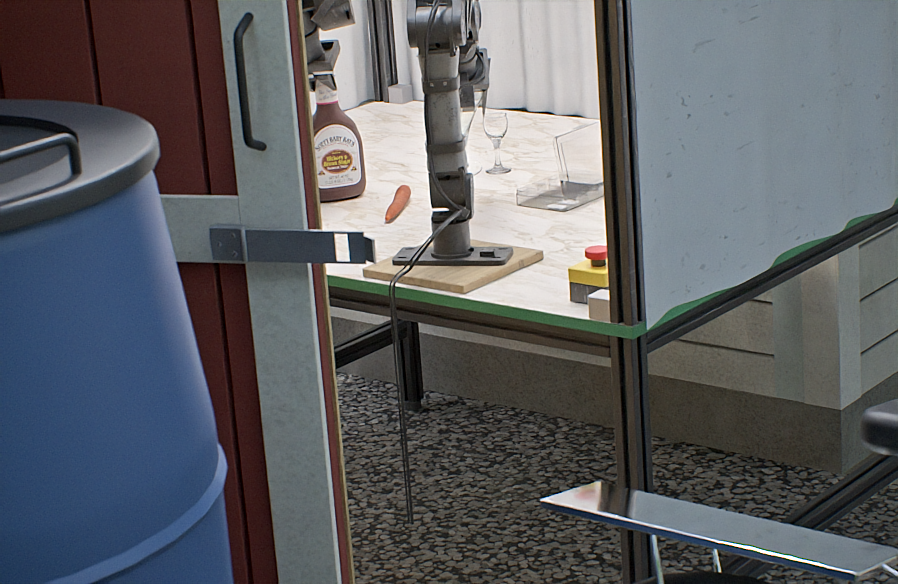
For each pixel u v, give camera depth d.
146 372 1.885
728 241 3.239
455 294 3.325
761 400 4.448
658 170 3.090
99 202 1.840
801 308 4.330
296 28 2.576
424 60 3.334
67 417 1.809
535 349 4.801
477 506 4.350
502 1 4.504
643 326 3.135
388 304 3.439
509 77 4.550
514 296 3.293
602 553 4.089
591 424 4.744
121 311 1.856
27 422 1.785
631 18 3.006
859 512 4.185
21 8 2.666
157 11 2.608
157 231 1.937
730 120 3.196
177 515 1.924
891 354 4.491
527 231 3.638
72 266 1.808
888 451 2.229
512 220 3.711
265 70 2.574
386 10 4.666
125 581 1.868
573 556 4.085
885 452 2.231
